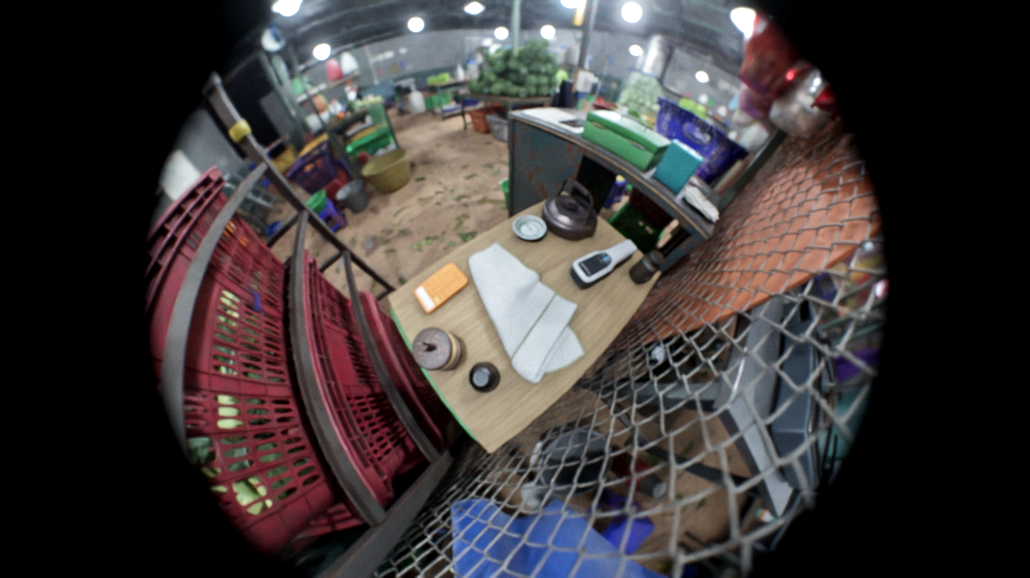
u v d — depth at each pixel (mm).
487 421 318
